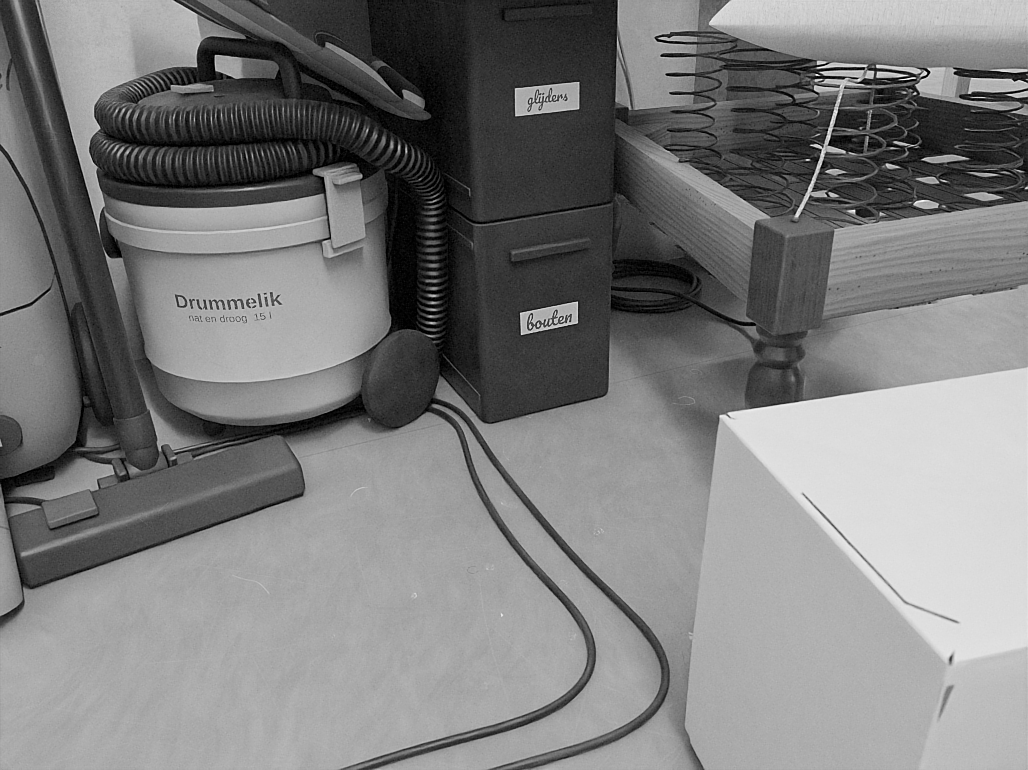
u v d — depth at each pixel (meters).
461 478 1.002
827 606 0.450
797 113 1.335
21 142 1.059
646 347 1.290
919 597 0.397
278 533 0.921
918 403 0.556
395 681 0.738
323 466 1.032
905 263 0.788
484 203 0.981
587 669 0.735
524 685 0.731
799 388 0.810
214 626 0.802
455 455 1.045
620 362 1.249
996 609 0.391
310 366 1.010
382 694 0.726
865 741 0.429
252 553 0.893
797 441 0.522
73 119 1.144
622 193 1.147
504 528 0.907
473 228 0.998
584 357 1.121
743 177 1.216
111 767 0.670
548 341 1.089
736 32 0.840
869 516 0.453
